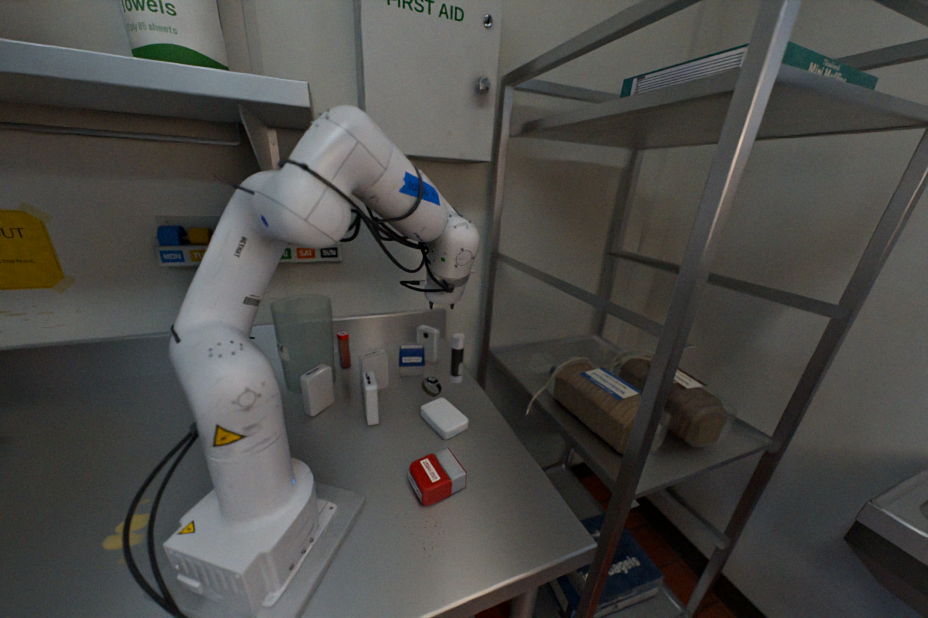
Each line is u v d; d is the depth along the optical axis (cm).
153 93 45.5
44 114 60.6
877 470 81.5
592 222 113.3
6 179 61.8
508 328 116.8
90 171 65.4
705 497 121.8
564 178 103.4
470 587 40.9
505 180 96.7
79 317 73.0
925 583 53.8
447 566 43.0
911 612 78.4
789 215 92.9
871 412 81.6
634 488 55.8
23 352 69.4
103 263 71.1
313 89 73.3
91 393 71.7
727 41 103.2
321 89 73.8
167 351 78.8
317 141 32.5
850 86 41.0
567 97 87.4
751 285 76.1
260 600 36.2
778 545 102.0
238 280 40.8
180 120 67.4
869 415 82.0
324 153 32.4
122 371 77.0
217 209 74.8
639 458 52.8
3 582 39.0
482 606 41.3
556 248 111.8
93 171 65.5
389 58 66.3
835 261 85.2
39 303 69.8
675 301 44.6
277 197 31.8
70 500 48.9
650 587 98.6
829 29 82.7
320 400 68.8
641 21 46.2
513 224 102.8
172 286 77.0
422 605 39.0
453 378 82.1
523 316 117.3
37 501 48.5
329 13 69.7
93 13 58.4
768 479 77.6
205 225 74.8
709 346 115.9
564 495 134.1
